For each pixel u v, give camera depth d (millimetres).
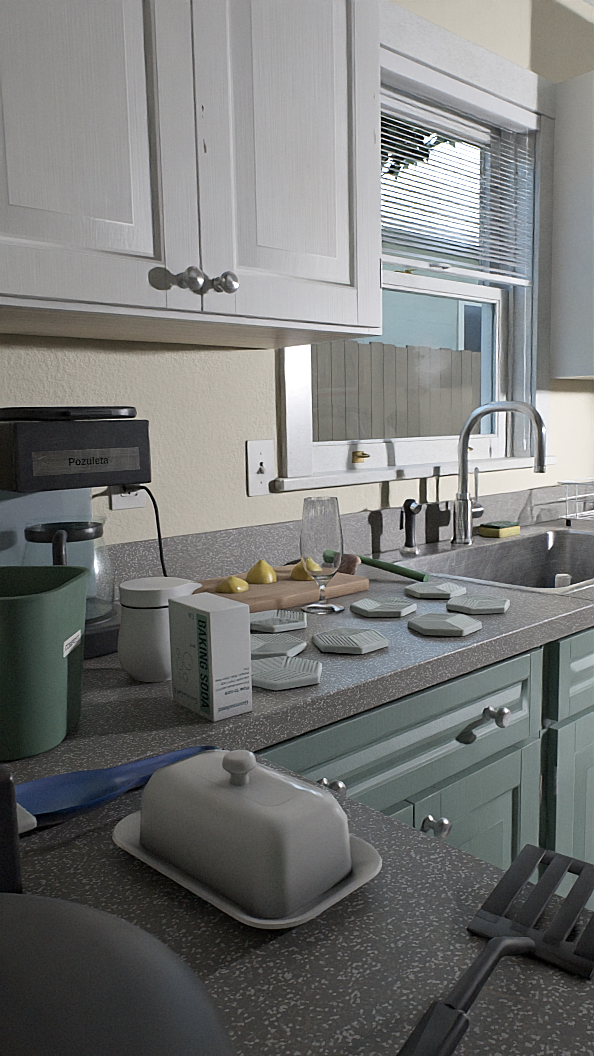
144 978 131
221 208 1141
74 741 794
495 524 2061
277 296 1223
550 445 2380
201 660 843
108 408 1046
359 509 1852
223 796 537
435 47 1863
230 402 1579
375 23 1313
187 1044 118
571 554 2149
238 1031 411
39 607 728
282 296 1230
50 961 133
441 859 567
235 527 1614
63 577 867
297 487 1677
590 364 2218
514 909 508
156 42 1051
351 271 1332
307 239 1255
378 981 446
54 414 996
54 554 1007
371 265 1354
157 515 1374
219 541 1564
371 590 1465
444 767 1141
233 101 1149
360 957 466
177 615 874
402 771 1080
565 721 1385
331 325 1330
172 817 550
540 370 2279
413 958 464
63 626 769
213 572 1560
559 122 2211
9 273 948
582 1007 423
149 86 1057
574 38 2283
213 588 1406
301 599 1354
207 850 525
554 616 1246
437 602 1358
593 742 1439
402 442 2039
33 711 744
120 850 589
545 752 1364
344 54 1283
